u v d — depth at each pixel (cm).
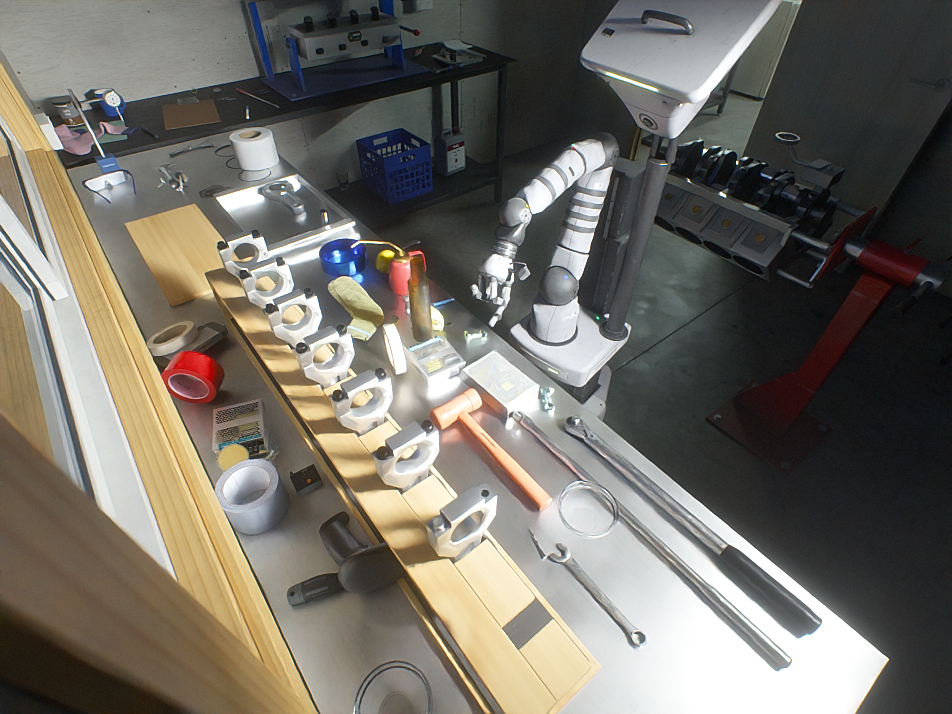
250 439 99.1
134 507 60.0
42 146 137.9
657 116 105.2
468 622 63.8
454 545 66.8
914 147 249.0
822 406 228.5
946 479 201.7
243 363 118.1
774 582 79.1
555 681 59.3
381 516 74.1
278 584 82.2
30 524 15.5
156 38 238.4
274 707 35.5
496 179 345.0
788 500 195.0
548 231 335.4
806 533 185.5
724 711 70.0
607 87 398.0
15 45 211.7
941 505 193.6
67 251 101.1
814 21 269.2
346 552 80.0
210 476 96.6
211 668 25.8
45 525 16.4
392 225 340.7
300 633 77.0
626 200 138.8
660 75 95.0
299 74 247.8
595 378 195.7
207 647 27.2
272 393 111.5
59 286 86.5
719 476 202.6
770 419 213.5
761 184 191.0
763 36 486.3
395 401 109.9
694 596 80.9
